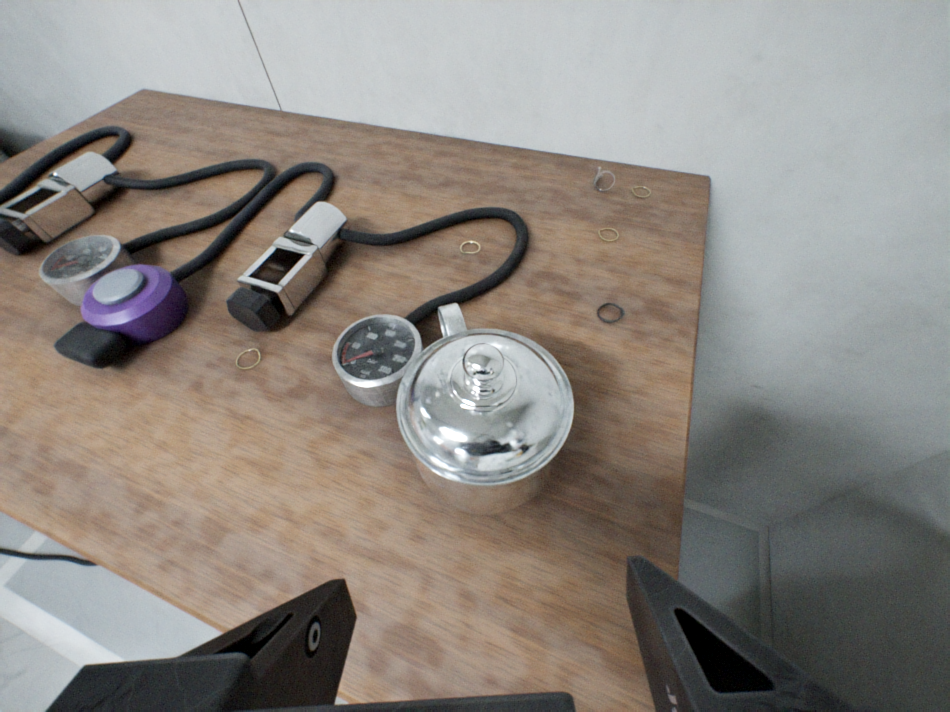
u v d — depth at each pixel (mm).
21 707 885
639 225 402
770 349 602
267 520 253
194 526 253
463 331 234
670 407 286
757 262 507
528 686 201
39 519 260
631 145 455
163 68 610
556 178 456
